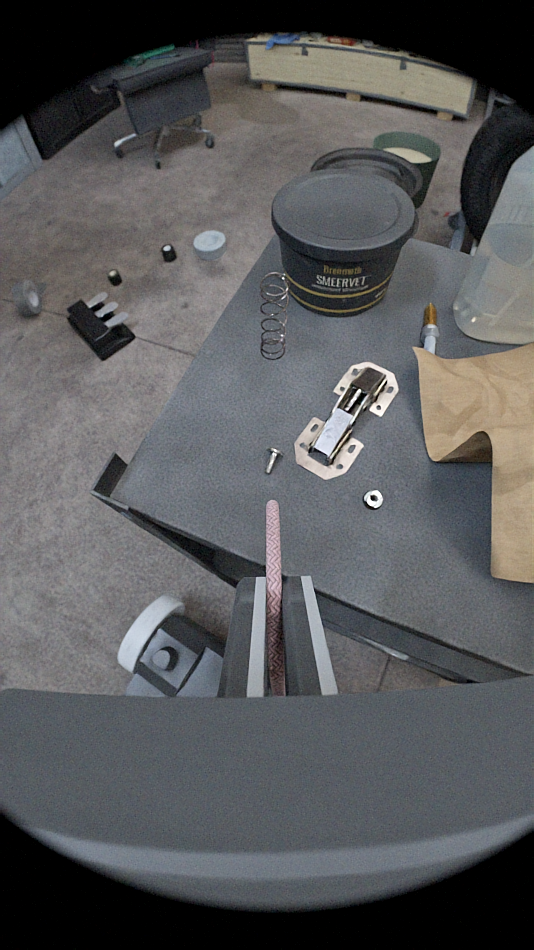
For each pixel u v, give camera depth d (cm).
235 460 29.3
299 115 206.5
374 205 29.0
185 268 154.4
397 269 36.5
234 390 31.8
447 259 36.9
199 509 28.0
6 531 113.9
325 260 28.5
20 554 110.9
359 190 29.9
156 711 5.2
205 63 153.0
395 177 123.3
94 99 210.2
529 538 22.1
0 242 172.9
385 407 30.4
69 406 130.6
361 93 207.0
